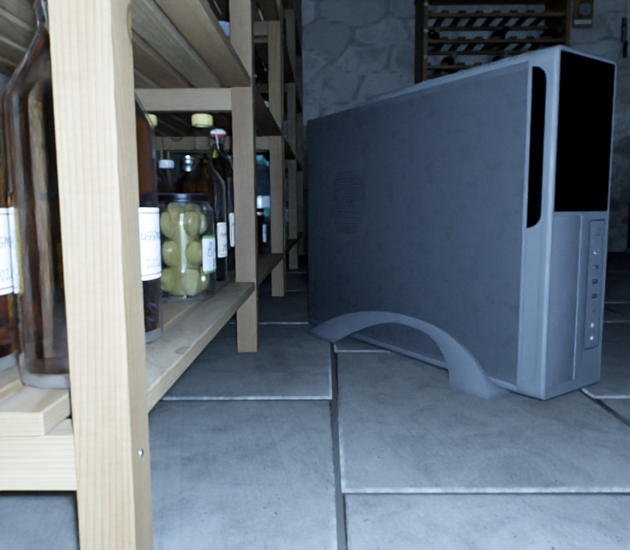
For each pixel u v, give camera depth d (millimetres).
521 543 449
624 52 3152
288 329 1255
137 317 384
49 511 501
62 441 373
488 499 517
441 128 854
